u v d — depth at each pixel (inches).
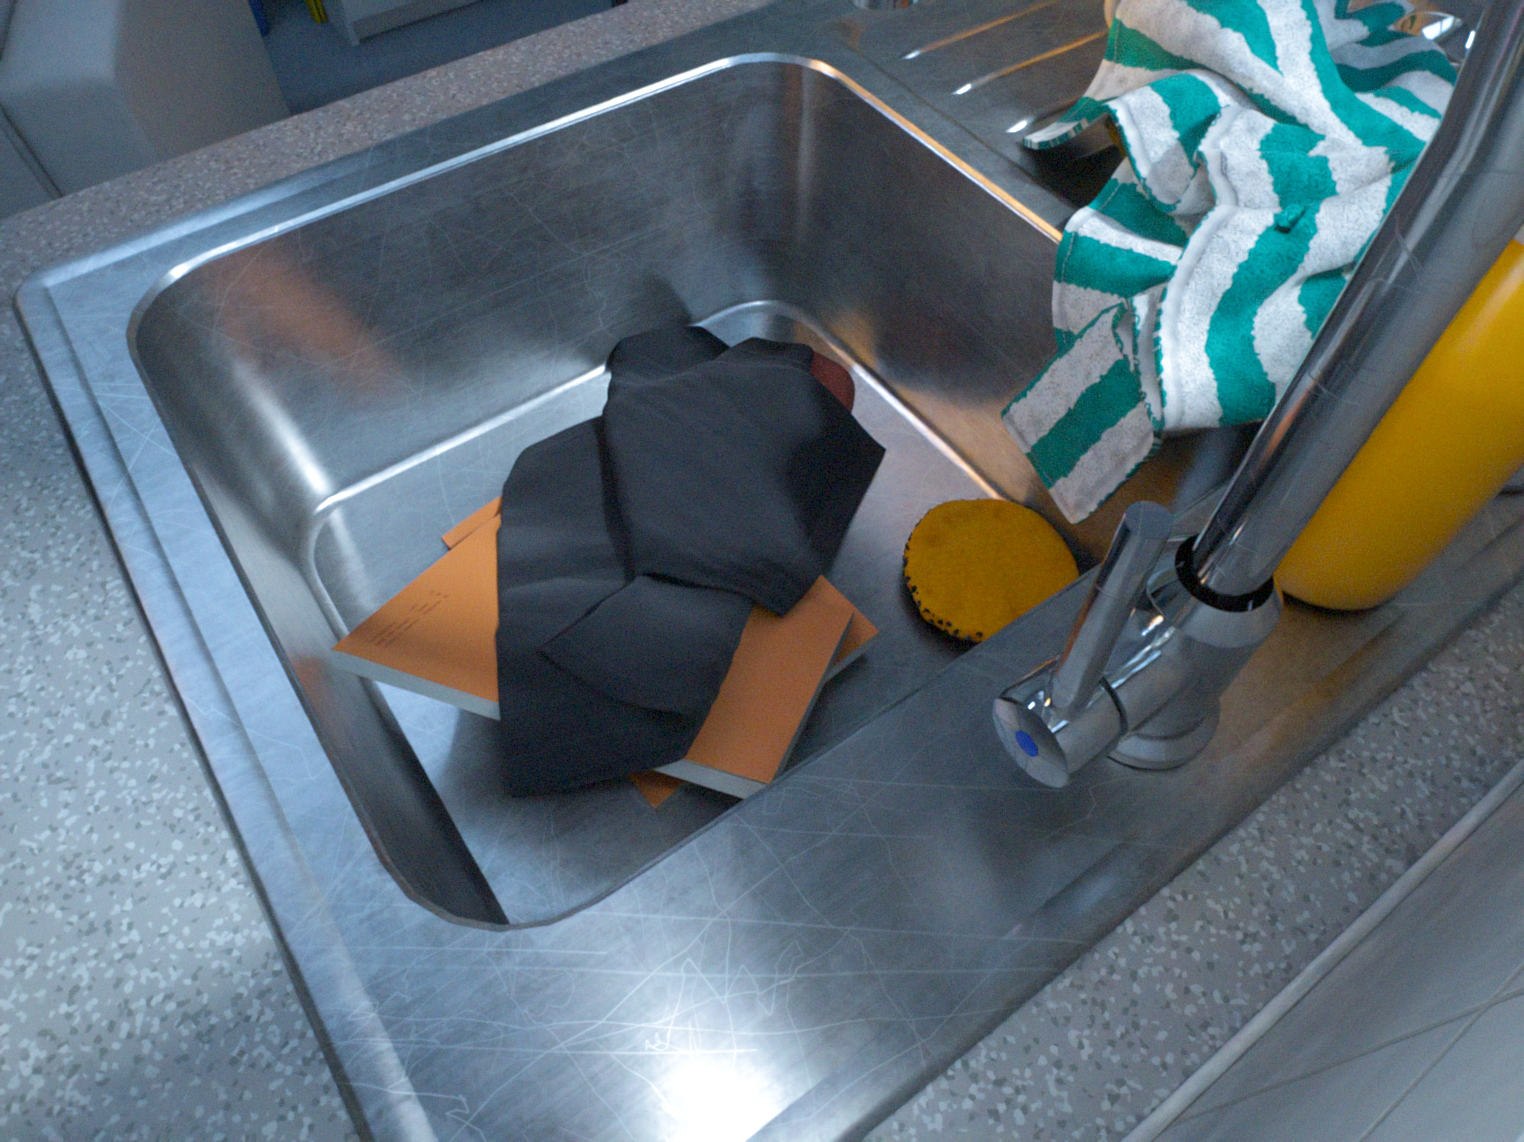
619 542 22.65
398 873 12.81
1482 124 6.84
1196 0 19.75
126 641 14.66
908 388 26.01
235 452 21.42
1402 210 7.66
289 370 21.92
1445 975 7.70
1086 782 13.44
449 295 23.05
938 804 13.26
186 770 13.54
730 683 18.84
